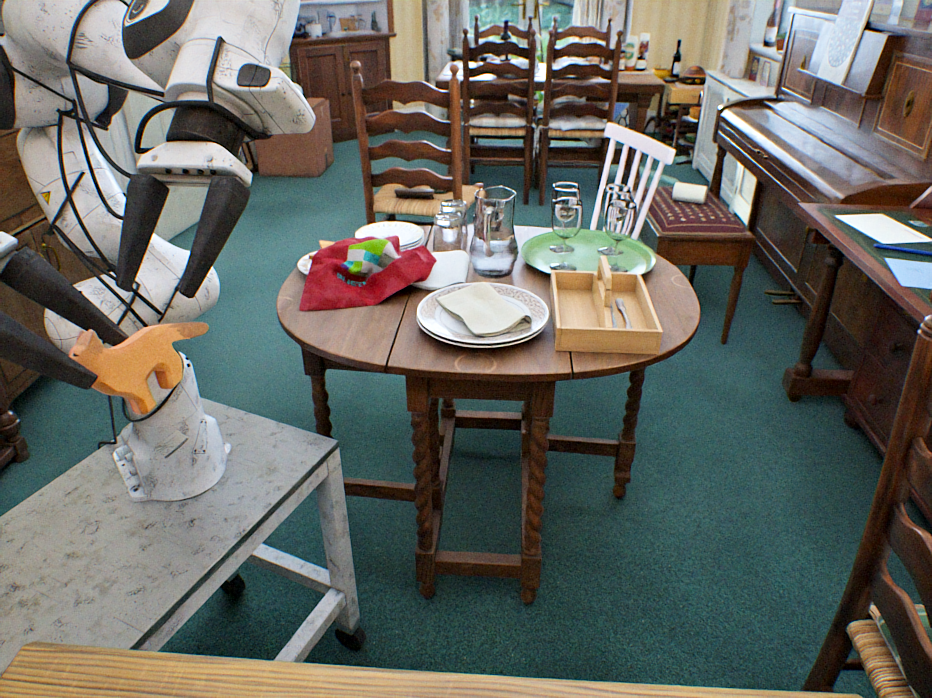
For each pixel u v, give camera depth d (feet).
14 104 2.819
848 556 5.796
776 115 9.775
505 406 7.774
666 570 5.677
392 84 8.297
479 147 14.838
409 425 7.455
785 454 7.014
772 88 13.488
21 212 7.122
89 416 7.580
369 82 19.043
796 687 4.738
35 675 2.269
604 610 5.326
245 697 2.213
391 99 8.410
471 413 6.870
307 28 18.422
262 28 1.971
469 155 13.811
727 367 8.521
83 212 3.096
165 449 3.534
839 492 6.504
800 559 5.772
